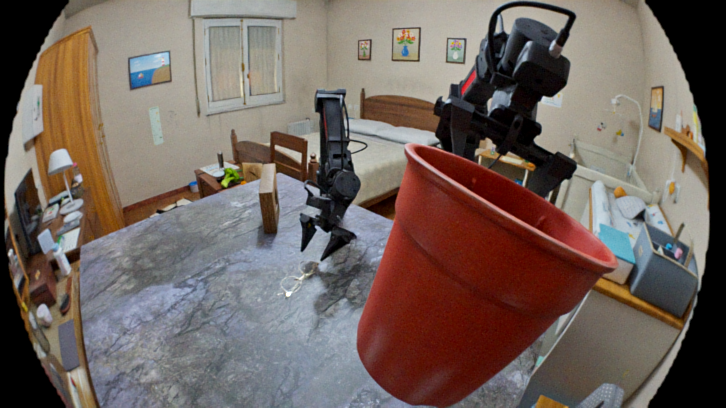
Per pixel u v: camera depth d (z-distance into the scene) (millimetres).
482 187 242
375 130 3284
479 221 114
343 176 663
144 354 422
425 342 148
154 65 2362
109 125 2216
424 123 3299
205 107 3044
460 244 122
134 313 514
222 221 928
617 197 1034
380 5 3121
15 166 565
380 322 176
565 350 682
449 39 2703
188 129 2979
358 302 621
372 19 3289
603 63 1679
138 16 1961
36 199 782
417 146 191
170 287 614
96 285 563
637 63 1385
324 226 701
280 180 1275
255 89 3515
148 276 638
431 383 155
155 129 2663
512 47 245
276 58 3571
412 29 2956
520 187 229
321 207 637
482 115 260
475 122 271
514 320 121
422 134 2978
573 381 666
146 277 633
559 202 1438
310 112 4273
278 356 479
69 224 899
